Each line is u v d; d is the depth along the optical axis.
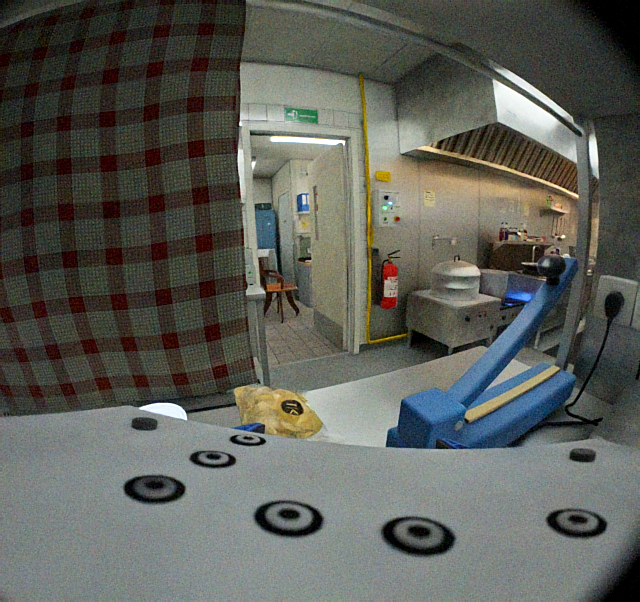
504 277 2.433
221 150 0.175
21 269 0.150
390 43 1.522
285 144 3.668
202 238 0.187
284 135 2.079
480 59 1.252
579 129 0.318
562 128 1.551
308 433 0.397
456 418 0.286
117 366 0.191
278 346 3.074
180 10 0.134
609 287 0.337
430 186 2.537
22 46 0.100
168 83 0.153
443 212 2.659
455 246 2.816
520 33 0.178
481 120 1.441
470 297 2.219
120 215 0.170
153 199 0.175
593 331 0.401
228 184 0.183
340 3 1.137
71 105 0.134
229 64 0.159
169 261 0.186
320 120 2.079
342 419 0.470
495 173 2.712
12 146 0.127
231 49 0.155
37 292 0.158
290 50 1.669
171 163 0.171
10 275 0.147
